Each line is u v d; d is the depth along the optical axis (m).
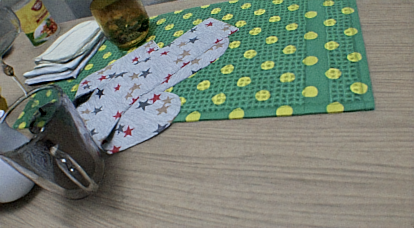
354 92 0.305
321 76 0.335
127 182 0.324
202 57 0.425
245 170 0.289
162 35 0.510
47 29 0.684
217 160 0.307
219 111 0.348
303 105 0.316
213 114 0.348
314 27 0.398
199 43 0.448
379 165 0.247
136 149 0.353
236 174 0.290
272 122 0.318
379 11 0.384
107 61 0.513
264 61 0.382
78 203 0.325
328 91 0.317
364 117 0.284
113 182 0.330
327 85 0.323
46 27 0.680
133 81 0.430
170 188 0.302
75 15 2.333
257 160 0.293
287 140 0.297
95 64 0.521
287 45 0.390
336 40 0.367
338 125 0.289
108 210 0.306
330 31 0.382
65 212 0.321
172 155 0.330
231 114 0.340
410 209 0.213
